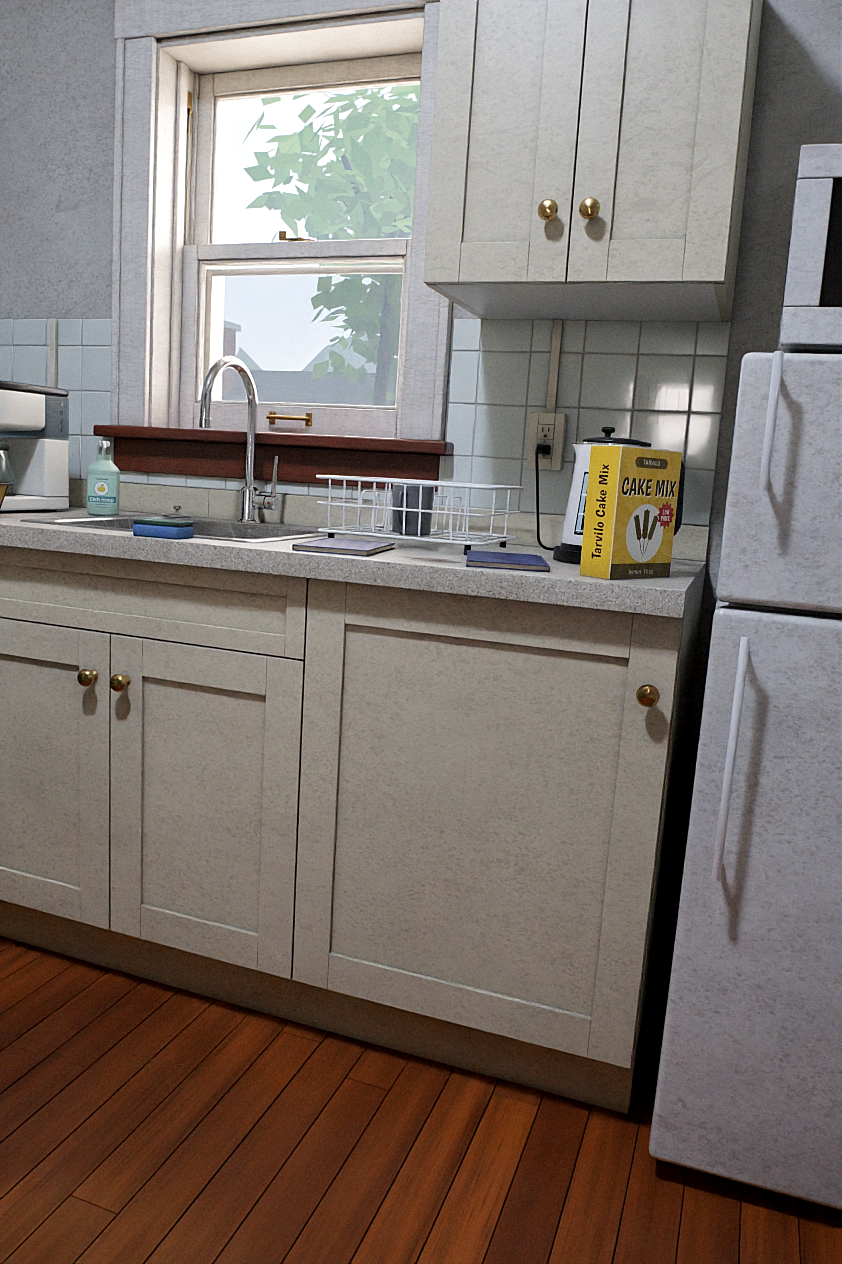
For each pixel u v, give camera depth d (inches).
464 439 78.72
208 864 67.01
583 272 59.74
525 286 62.43
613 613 54.25
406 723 60.09
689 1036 52.95
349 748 61.77
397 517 66.59
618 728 55.38
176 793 67.12
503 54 59.85
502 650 57.20
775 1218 52.73
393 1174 54.61
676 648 53.27
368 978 63.35
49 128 88.93
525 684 56.99
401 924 62.24
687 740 76.00
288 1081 62.43
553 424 74.35
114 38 84.25
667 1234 51.22
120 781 68.34
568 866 57.63
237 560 61.04
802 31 66.13
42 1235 48.45
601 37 57.38
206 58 85.55
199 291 90.63
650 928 58.33
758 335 70.02
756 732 49.42
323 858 63.25
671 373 72.29
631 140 57.93
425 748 59.87
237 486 86.80
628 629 54.08
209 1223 50.10
